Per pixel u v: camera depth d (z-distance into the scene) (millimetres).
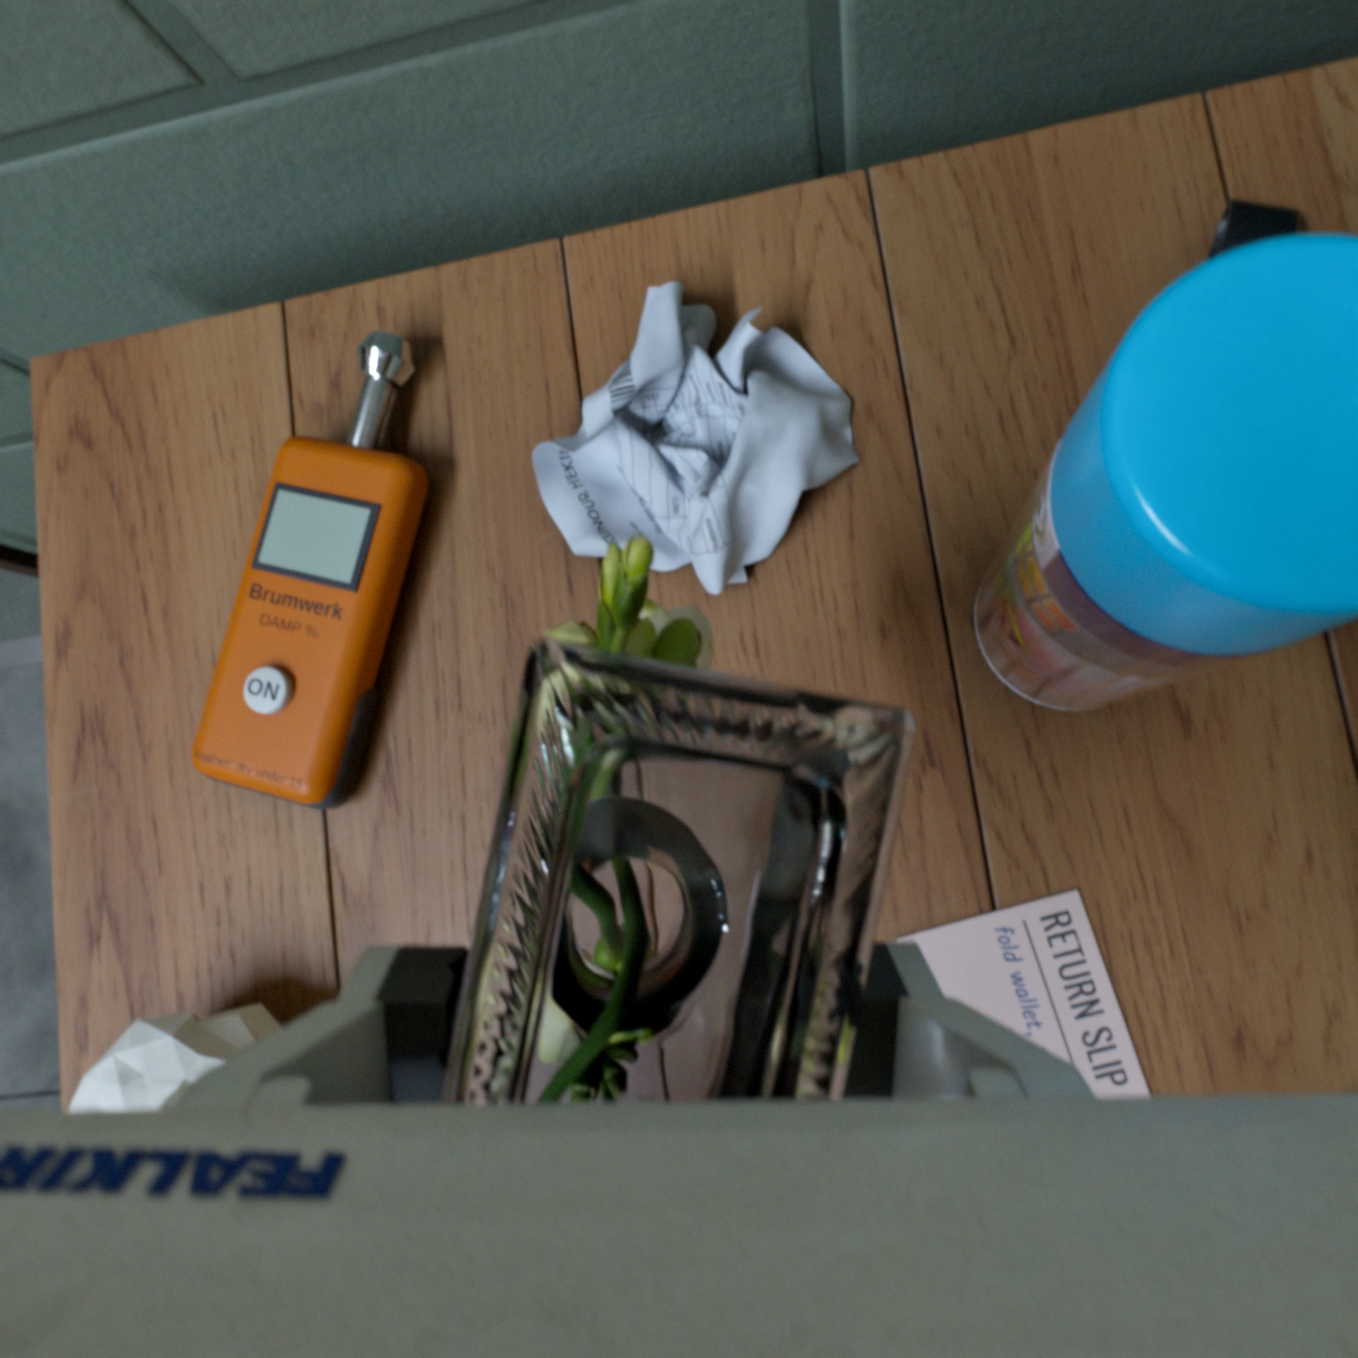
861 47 402
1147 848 335
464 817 377
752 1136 98
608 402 345
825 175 486
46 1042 1342
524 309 398
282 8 348
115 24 346
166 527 414
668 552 370
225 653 374
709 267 386
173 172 422
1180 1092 325
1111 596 193
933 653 354
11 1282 81
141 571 414
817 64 411
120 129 397
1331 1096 106
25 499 750
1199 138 359
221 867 392
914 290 371
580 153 444
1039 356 360
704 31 383
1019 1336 78
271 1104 113
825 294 377
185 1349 76
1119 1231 88
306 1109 102
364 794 386
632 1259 84
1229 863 330
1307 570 155
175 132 400
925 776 350
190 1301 80
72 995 397
